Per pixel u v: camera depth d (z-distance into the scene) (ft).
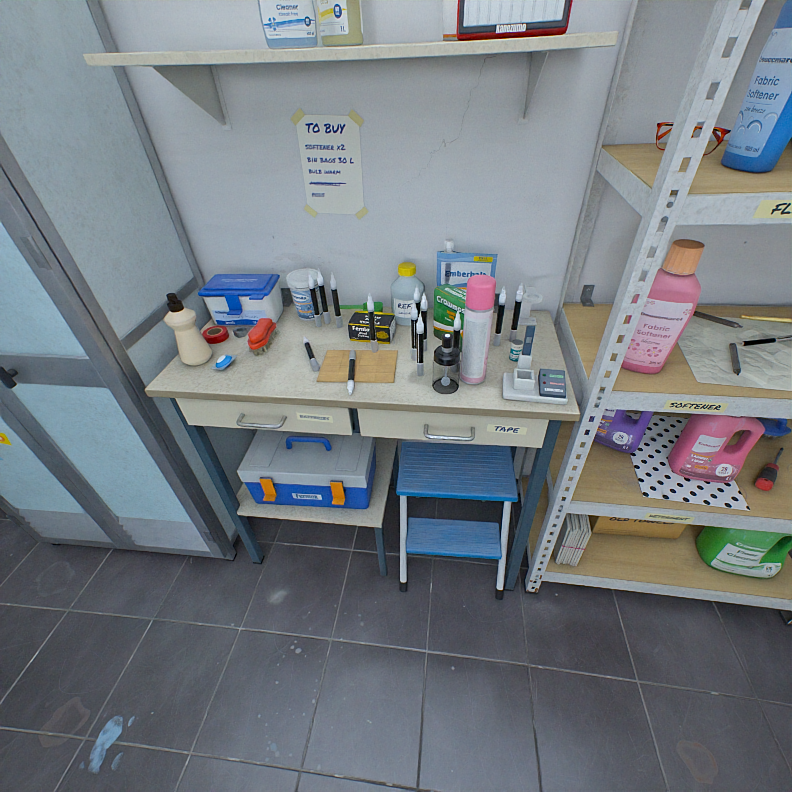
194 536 4.629
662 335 2.704
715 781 3.464
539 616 4.428
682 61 2.721
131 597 4.755
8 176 2.357
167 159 3.486
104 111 2.954
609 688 3.938
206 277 4.141
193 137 3.354
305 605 4.600
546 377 2.911
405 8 2.718
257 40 2.917
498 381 3.076
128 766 3.659
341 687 4.010
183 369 3.340
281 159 3.369
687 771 3.509
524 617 4.425
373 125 3.139
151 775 3.607
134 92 3.215
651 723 3.742
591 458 3.925
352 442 4.225
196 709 3.934
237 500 4.318
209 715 3.895
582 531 4.014
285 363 3.354
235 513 4.325
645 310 2.657
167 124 3.321
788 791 3.420
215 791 3.511
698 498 3.548
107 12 2.939
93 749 3.759
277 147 3.318
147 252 3.393
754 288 3.558
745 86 2.764
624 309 2.387
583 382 2.990
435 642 4.272
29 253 2.560
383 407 2.970
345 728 3.777
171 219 3.653
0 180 2.321
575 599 4.549
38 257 2.565
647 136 2.982
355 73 2.958
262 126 3.240
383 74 2.941
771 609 4.431
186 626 4.491
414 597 4.619
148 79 3.149
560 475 3.436
